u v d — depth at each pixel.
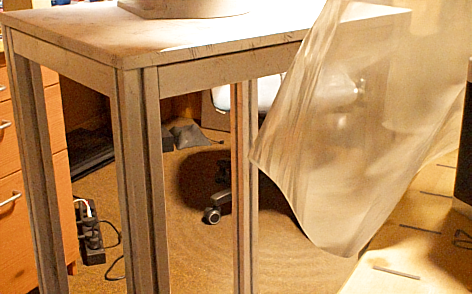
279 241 2.044
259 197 2.357
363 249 1.035
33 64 0.945
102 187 2.463
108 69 0.674
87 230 2.053
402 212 0.359
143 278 0.737
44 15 0.898
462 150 0.345
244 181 1.274
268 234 2.089
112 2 1.013
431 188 0.388
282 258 1.945
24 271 1.659
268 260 1.935
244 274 1.349
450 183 0.395
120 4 0.957
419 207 0.365
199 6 0.847
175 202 2.327
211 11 0.849
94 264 1.921
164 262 0.749
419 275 0.298
